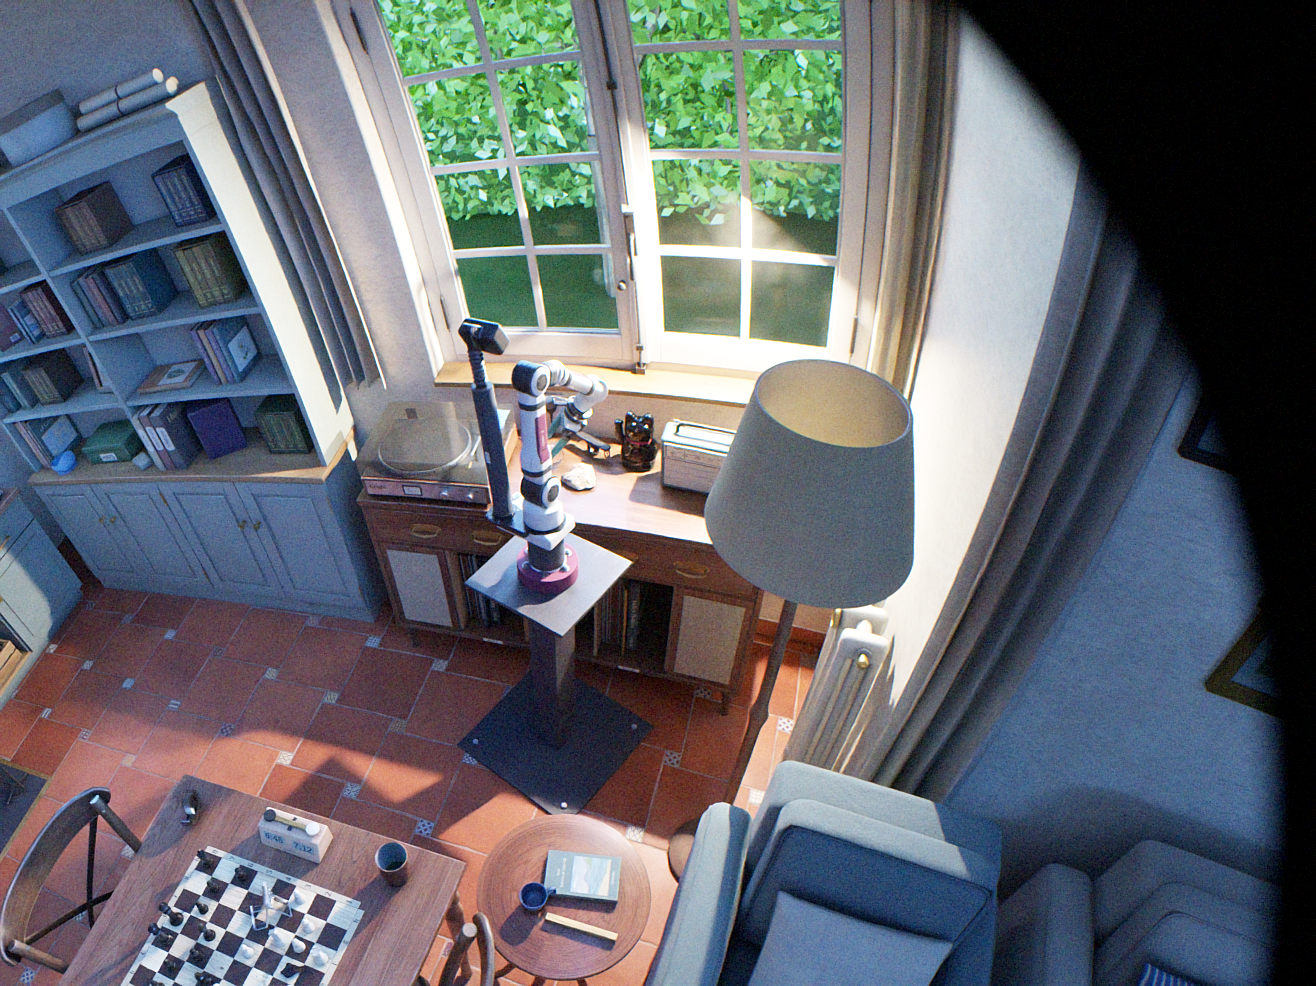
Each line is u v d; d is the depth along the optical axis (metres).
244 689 3.153
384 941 1.584
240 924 1.771
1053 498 0.600
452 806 2.453
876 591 0.836
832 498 0.782
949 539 0.896
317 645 3.092
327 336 2.150
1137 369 0.368
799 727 1.705
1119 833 0.863
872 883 1.040
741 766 1.532
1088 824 0.922
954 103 0.580
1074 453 0.530
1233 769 0.555
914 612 1.091
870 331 1.190
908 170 0.762
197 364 2.540
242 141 1.637
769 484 0.862
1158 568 0.527
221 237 1.948
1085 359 0.430
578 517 1.842
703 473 1.609
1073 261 0.380
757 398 0.833
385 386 2.216
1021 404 0.574
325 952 1.636
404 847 1.578
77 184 2.066
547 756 2.354
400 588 2.564
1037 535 0.658
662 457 1.670
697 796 2.037
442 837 2.416
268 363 2.366
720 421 1.647
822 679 1.439
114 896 1.981
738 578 1.630
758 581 0.967
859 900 1.083
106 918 1.957
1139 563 0.552
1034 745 0.933
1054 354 0.484
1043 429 0.550
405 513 2.223
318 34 1.303
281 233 1.918
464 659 2.718
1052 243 0.403
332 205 1.771
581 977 1.497
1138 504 0.503
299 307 2.084
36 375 2.857
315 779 2.767
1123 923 0.774
